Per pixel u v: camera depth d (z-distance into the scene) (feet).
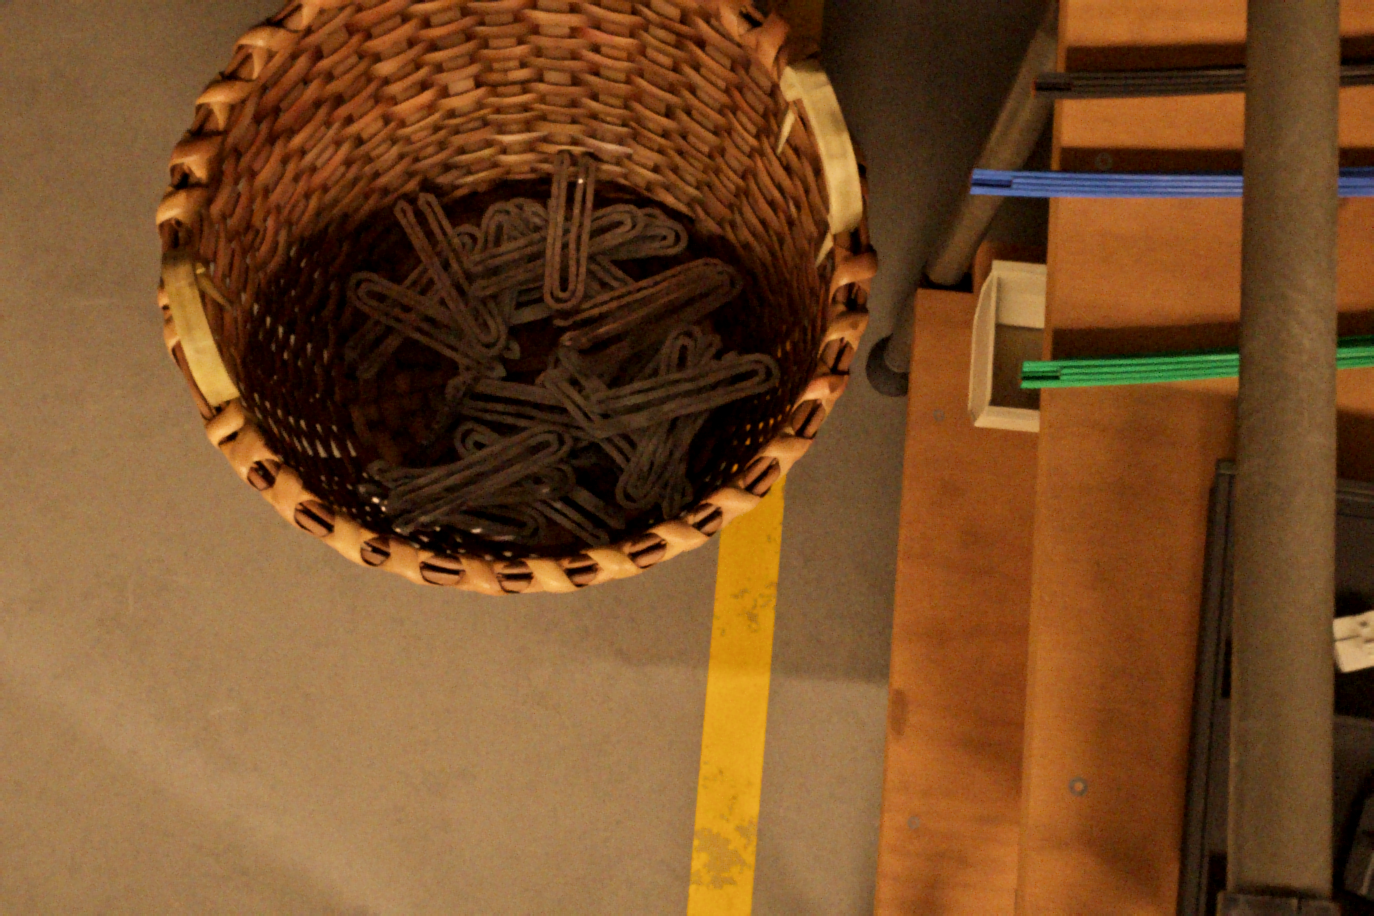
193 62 5.205
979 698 3.950
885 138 5.197
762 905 4.701
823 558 4.914
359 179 4.853
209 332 3.745
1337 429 2.570
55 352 5.000
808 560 4.912
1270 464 1.704
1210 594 2.412
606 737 4.792
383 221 4.997
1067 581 2.512
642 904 4.696
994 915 3.845
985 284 4.026
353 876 4.696
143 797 4.731
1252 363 1.743
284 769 4.755
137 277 5.054
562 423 4.835
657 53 4.526
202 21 5.235
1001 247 4.189
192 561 4.875
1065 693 2.476
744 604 4.878
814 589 4.894
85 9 5.236
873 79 5.238
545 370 4.738
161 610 4.844
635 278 5.075
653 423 4.714
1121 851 2.429
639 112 4.818
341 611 4.853
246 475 3.862
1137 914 2.411
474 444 4.932
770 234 4.748
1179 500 2.541
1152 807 2.443
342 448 4.851
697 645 4.852
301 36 4.155
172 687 4.798
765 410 4.809
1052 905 2.411
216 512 4.907
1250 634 1.679
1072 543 2.524
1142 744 2.463
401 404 4.976
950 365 4.121
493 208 4.964
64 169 5.123
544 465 4.766
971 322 4.145
